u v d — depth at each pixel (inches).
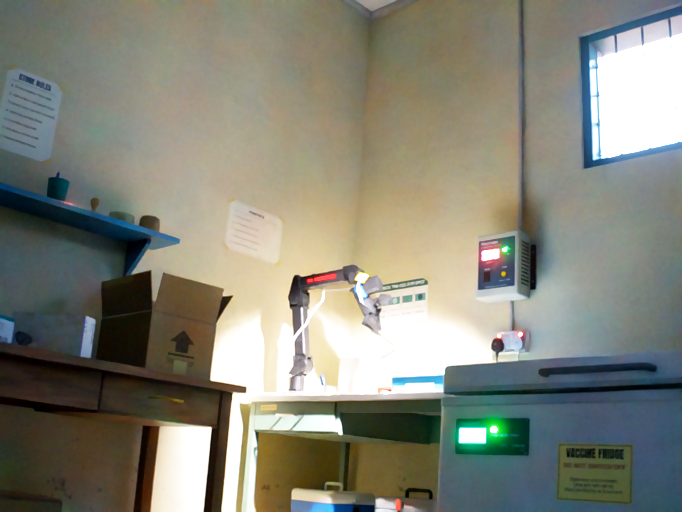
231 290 127.26
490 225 130.63
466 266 131.93
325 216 145.70
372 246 147.64
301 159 143.08
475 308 128.64
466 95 141.00
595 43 126.75
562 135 125.23
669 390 74.13
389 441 122.65
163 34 123.80
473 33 143.44
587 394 79.85
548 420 82.19
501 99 135.39
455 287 132.41
